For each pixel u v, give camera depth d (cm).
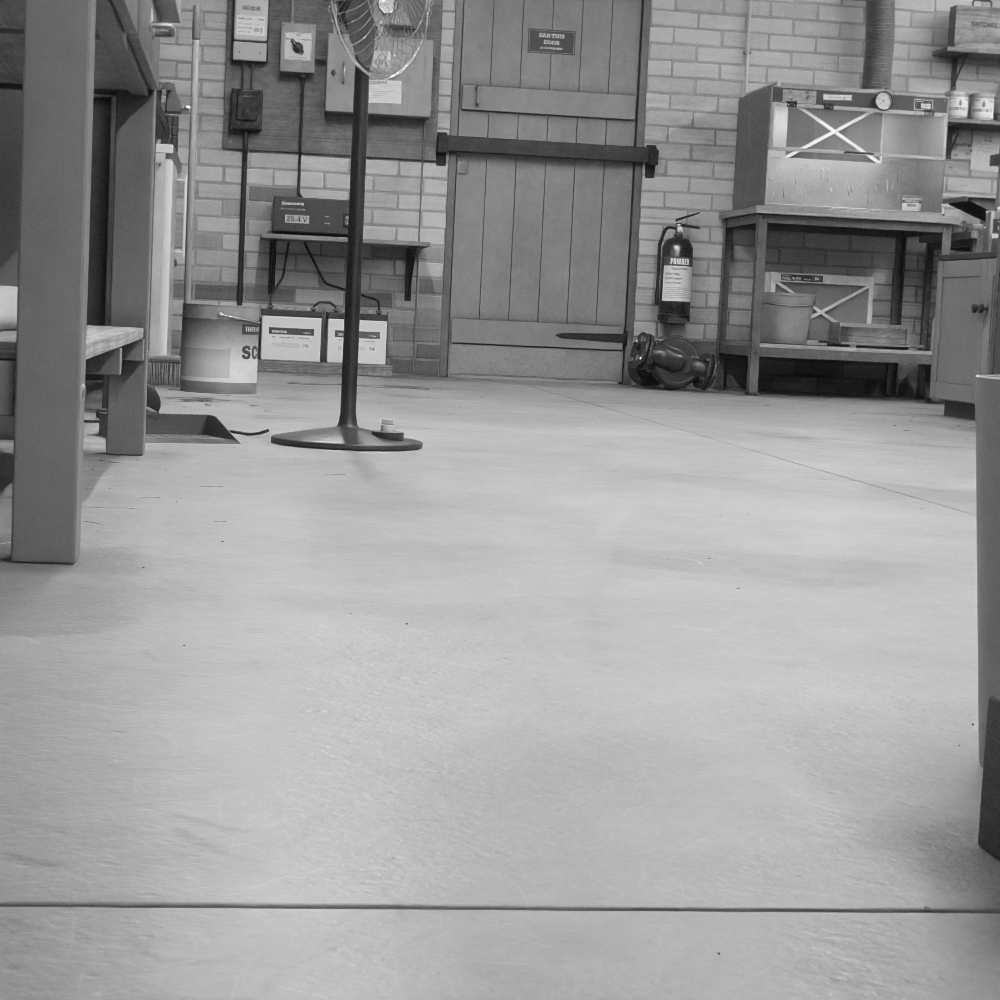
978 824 120.2
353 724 140.3
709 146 909.1
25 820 110.6
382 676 159.2
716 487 360.6
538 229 904.0
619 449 453.9
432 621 188.6
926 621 204.4
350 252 419.5
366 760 129.3
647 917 98.2
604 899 100.9
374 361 869.0
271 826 111.8
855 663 176.4
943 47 919.3
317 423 497.9
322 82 880.9
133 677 153.7
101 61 319.0
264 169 883.5
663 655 175.7
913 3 915.1
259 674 157.5
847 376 928.3
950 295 721.9
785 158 886.8
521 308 906.5
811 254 920.3
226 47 873.9
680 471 395.4
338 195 888.8
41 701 143.0
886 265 925.5
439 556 239.1
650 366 863.4
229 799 117.4
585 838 112.5
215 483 320.6
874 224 855.4
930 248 916.2
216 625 180.2
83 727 135.1
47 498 214.8
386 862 105.7
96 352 246.5
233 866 103.5
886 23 895.7
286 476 340.0
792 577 235.3
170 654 164.4
